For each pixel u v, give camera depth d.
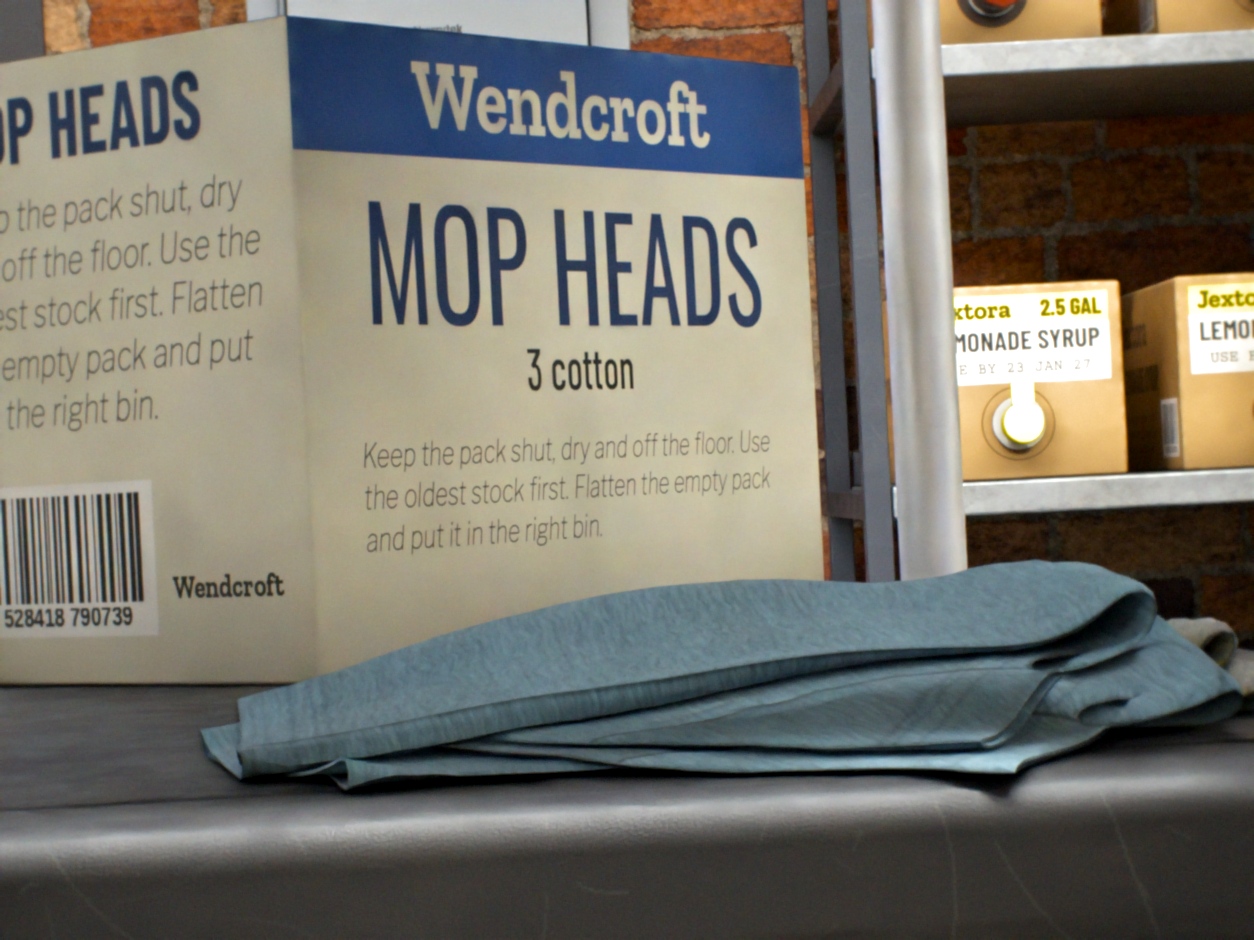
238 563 1.072
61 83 1.114
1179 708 0.709
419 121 1.096
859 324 3.213
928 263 1.405
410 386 1.088
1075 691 0.710
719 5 3.752
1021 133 3.754
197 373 1.080
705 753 0.678
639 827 0.637
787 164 1.245
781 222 1.240
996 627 0.741
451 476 1.101
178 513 1.087
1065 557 3.755
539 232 1.138
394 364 1.083
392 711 0.742
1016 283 3.754
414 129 1.094
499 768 0.678
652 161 1.185
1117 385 3.267
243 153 1.065
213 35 1.071
